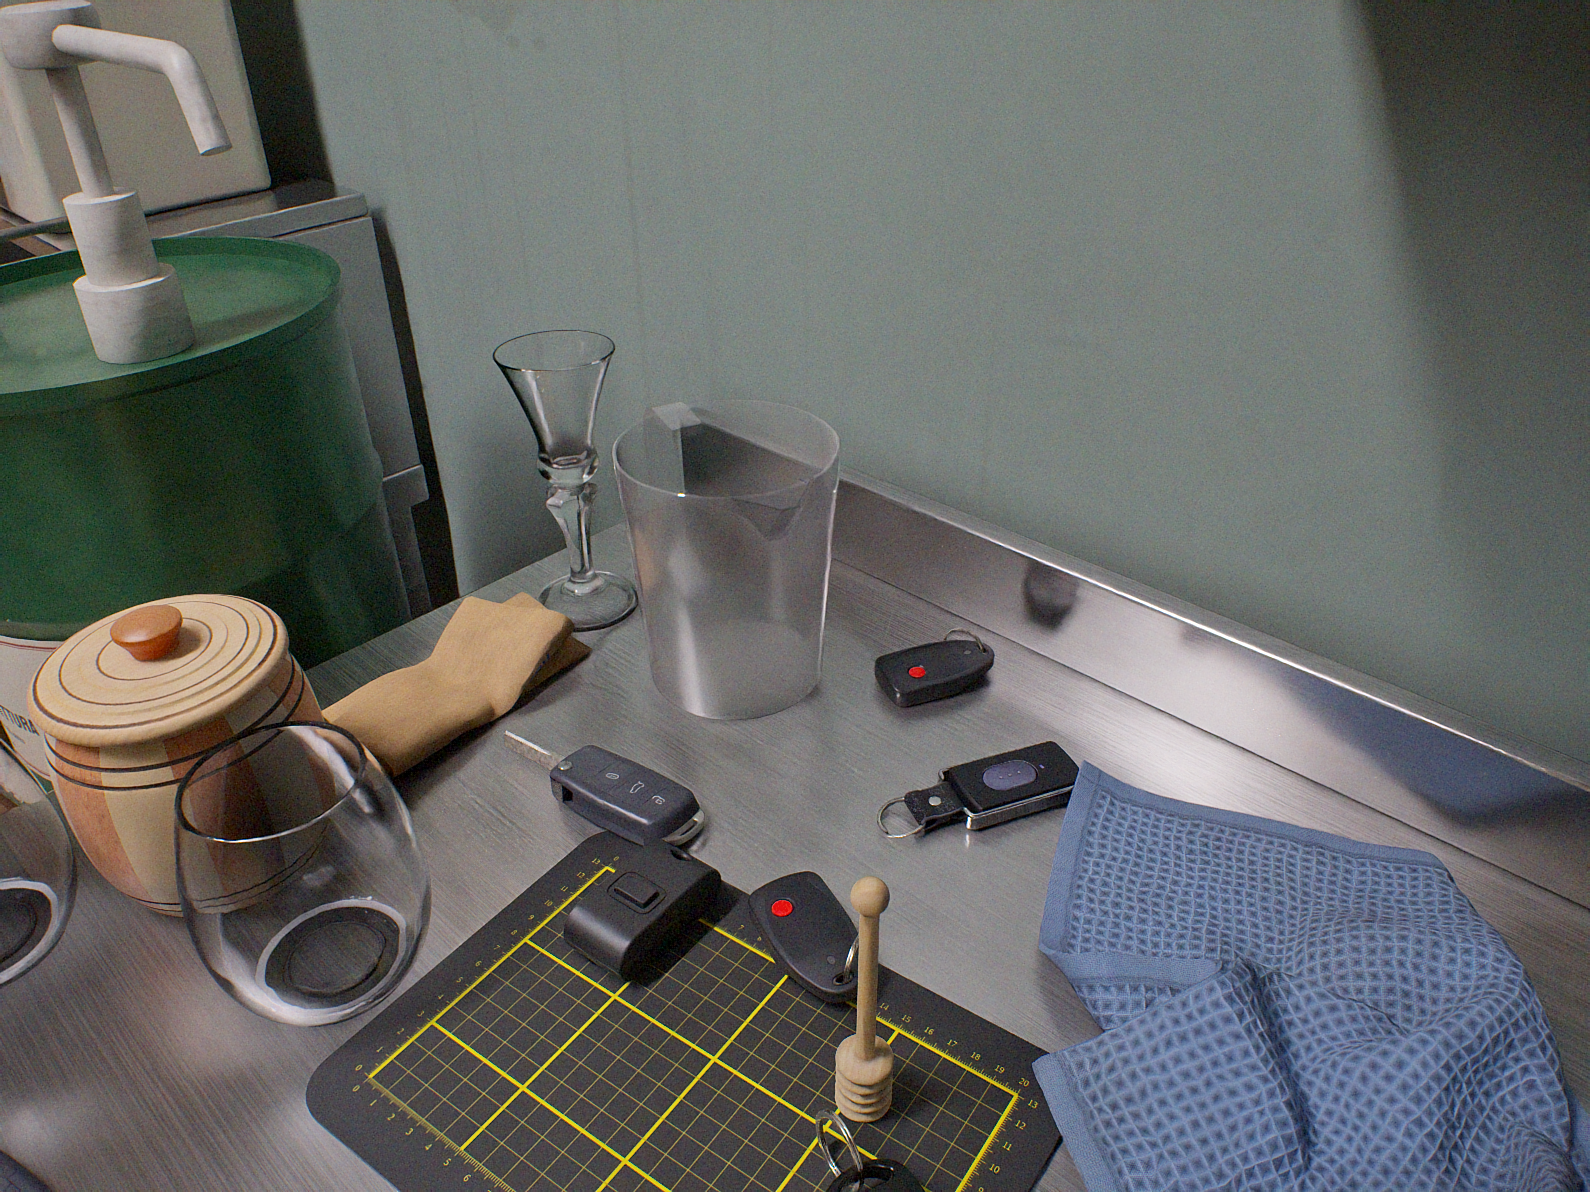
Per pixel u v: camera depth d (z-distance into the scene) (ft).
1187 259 1.734
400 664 2.124
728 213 2.371
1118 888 1.635
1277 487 1.784
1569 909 1.596
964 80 1.870
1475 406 1.535
